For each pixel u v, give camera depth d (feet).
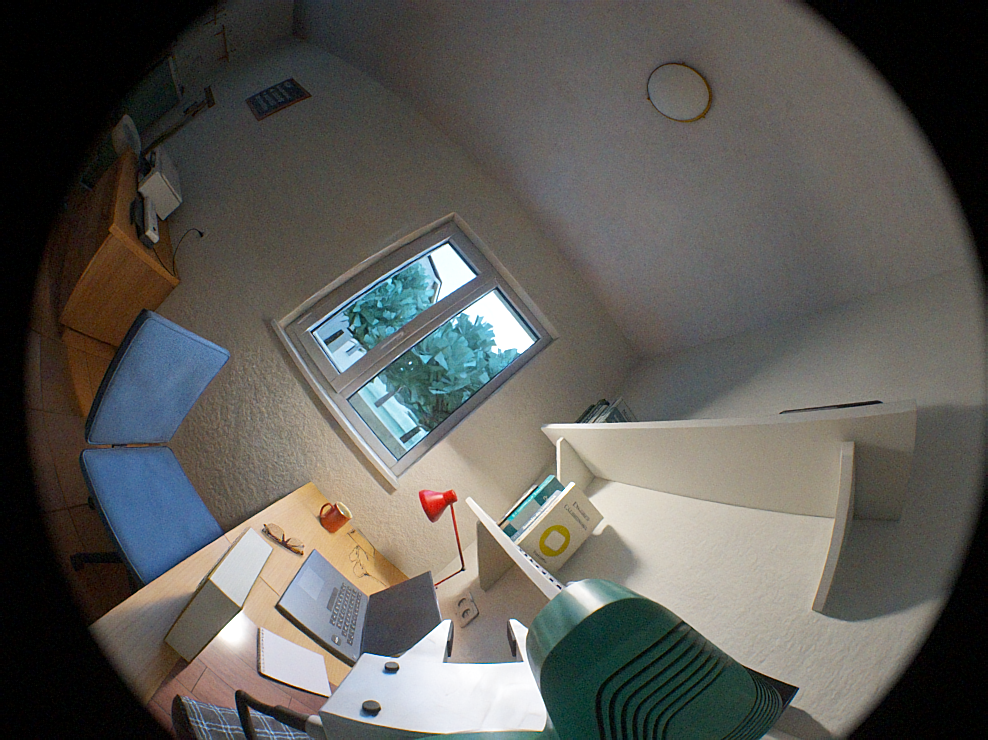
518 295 5.032
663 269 3.846
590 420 3.392
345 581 2.127
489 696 0.205
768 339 2.783
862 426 0.629
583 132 3.058
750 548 1.297
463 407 4.471
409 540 3.697
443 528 3.889
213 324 2.958
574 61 2.169
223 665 0.442
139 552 0.653
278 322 3.399
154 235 1.627
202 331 2.868
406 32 2.649
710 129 1.906
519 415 4.505
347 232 3.878
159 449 1.533
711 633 1.021
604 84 2.261
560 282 5.093
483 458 4.230
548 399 4.708
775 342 2.625
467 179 4.735
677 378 3.914
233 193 3.071
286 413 3.330
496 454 4.304
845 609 0.453
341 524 2.797
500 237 4.795
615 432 2.366
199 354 1.651
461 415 4.445
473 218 4.665
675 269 3.685
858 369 1.317
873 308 1.360
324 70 3.760
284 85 3.289
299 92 3.479
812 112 0.805
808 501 1.057
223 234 3.029
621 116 2.520
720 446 1.486
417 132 4.502
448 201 4.543
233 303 3.116
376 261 4.233
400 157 4.318
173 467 1.633
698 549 1.621
